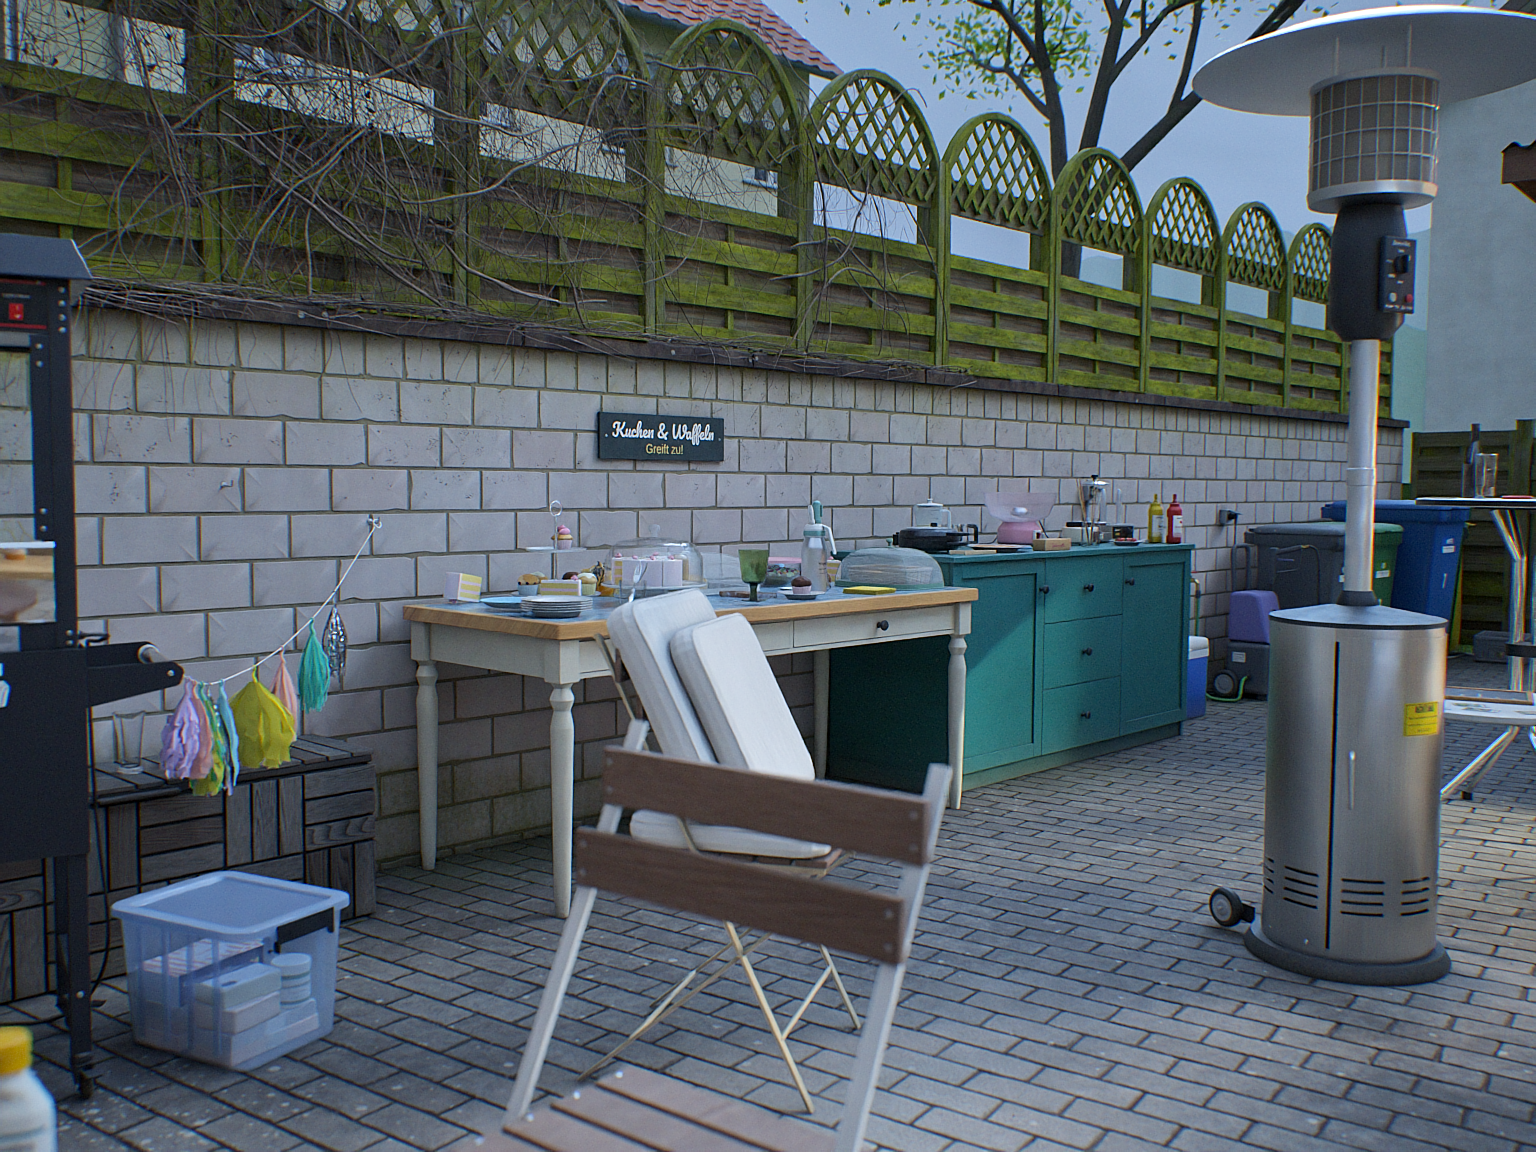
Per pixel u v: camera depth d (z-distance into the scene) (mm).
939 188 5862
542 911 3627
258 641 3699
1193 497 7460
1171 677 6140
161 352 3478
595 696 4542
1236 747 5978
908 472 5673
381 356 3921
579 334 4375
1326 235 8795
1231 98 3512
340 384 3834
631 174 4762
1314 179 3249
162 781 3175
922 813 1318
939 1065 2684
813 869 2471
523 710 4340
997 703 5172
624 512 4593
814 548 4442
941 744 4984
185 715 2909
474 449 4159
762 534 5072
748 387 4982
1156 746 5988
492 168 4264
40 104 3360
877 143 5582
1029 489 6319
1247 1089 2588
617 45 4600
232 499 3629
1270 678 3343
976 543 5600
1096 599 5632
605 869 1521
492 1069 2651
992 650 5131
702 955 3303
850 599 4289
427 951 3313
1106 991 3083
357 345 3865
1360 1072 2666
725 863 1416
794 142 5234
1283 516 8291
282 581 3740
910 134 5744
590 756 4539
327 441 3815
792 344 5268
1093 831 4508
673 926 3513
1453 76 3391
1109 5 16384
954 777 4791
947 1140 2378
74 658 2461
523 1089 1482
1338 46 3314
